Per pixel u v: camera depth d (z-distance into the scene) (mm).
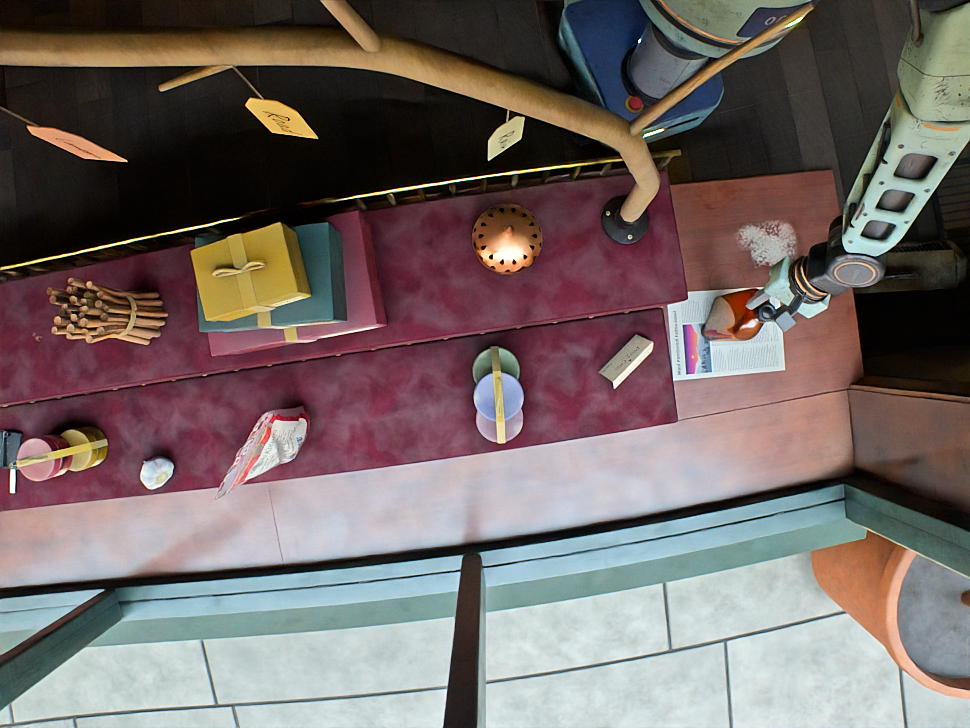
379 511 1073
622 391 943
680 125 1463
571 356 943
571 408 943
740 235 1073
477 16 1623
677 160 1623
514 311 813
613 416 943
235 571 1073
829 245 681
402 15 1623
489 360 896
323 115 1623
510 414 846
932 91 423
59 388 813
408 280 813
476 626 750
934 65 411
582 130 372
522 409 943
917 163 500
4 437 934
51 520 1073
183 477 943
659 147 1623
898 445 933
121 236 1624
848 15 1623
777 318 750
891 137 486
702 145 1623
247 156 1623
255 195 1623
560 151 1623
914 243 1356
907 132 467
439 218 813
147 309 775
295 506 1073
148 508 1073
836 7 1623
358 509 1073
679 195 1073
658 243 813
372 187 1623
